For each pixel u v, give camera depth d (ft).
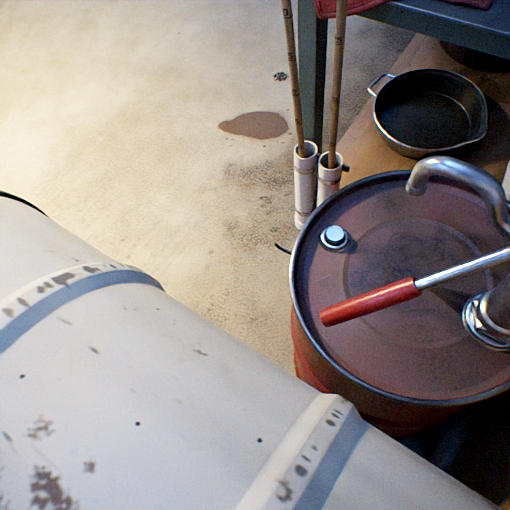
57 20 6.963
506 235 1.500
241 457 1.013
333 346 2.073
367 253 2.232
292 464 0.993
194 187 5.239
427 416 2.215
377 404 2.137
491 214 1.462
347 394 2.273
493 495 2.153
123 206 5.290
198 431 1.045
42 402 1.086
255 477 0.984
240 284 4.640
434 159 1.449
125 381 1.119
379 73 5.501
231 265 4.746
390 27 5.786
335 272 2.219
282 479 0.963
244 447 1.032
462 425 3.198
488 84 3.964
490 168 3.624
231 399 1.134
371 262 2.209
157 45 6.357
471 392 1.893
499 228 1.493
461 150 3.734
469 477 2.618
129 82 6.138
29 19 7.088
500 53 1.921
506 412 2.616
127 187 5.397
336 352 2.060
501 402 2.808
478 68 4.014
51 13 7.061
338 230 2.245
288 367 4.213
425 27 2.023
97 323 1.247
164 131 5.670
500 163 3.629
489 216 1.477
